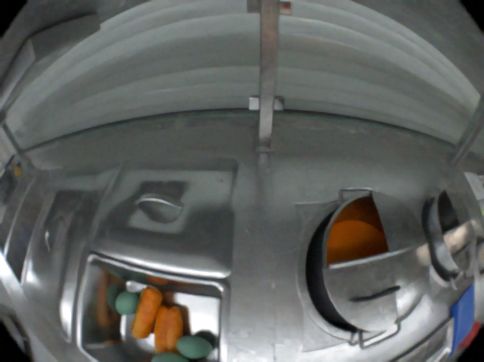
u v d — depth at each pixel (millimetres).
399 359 90
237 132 489
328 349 163
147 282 353
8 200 328
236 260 278
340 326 259
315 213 328
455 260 146
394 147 456
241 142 461
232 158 425
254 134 481
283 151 437
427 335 99
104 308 243
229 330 201
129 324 278
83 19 92
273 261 274
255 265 271
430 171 386
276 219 324
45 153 538
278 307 224
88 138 546
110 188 377
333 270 203
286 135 477
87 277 232
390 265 190
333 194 353
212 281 252
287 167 403
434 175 374
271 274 260
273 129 495
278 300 232
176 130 510
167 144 470
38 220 294
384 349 129
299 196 353
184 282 252
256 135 472
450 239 181
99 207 340
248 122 520
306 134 481
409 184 358
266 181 380
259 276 259
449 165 405
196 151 445
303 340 182
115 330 240
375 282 179
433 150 462
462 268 124
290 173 392
